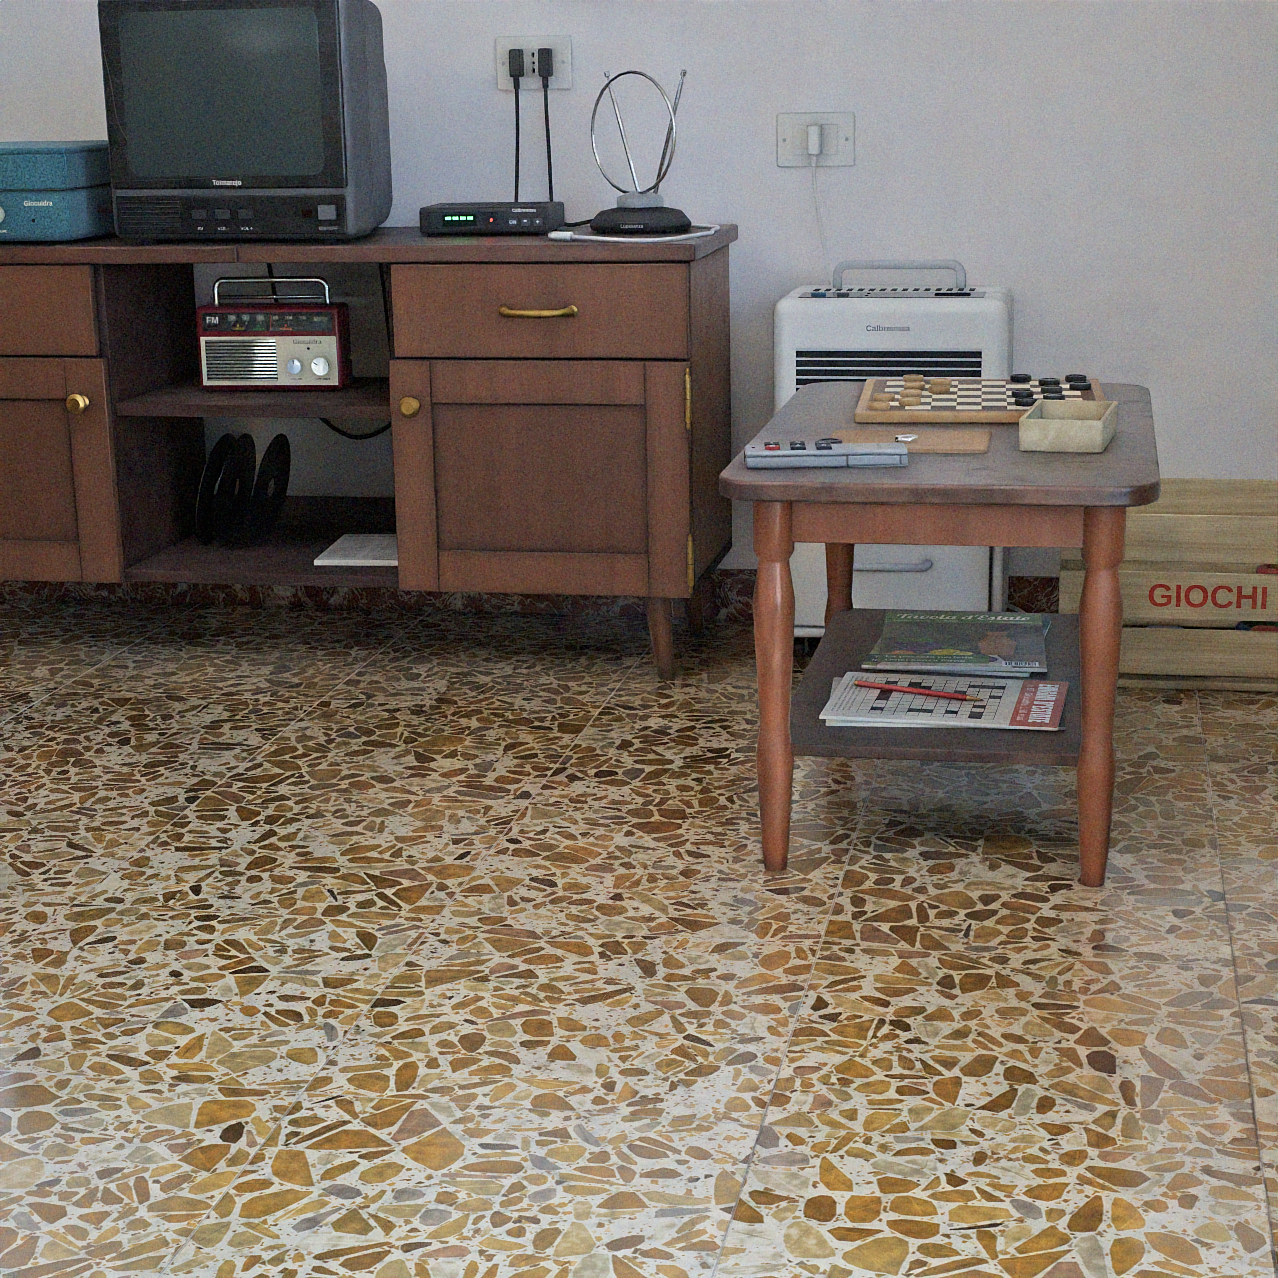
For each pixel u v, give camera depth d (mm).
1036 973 2176
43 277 3231
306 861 2528
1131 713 3028
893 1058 1998
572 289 3082
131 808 2724
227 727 3052
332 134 3093
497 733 2998
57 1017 2123
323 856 2543
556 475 3158
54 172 3213
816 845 2544
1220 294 3329
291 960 2247
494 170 3499
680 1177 1792
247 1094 1954
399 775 2829
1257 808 2637
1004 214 3363
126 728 3058
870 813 2648
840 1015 2090
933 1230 1703
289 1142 1865
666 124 3429
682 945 2264
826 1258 1667
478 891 2424
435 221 3248
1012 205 3357
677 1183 1783
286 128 3105
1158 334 3361
